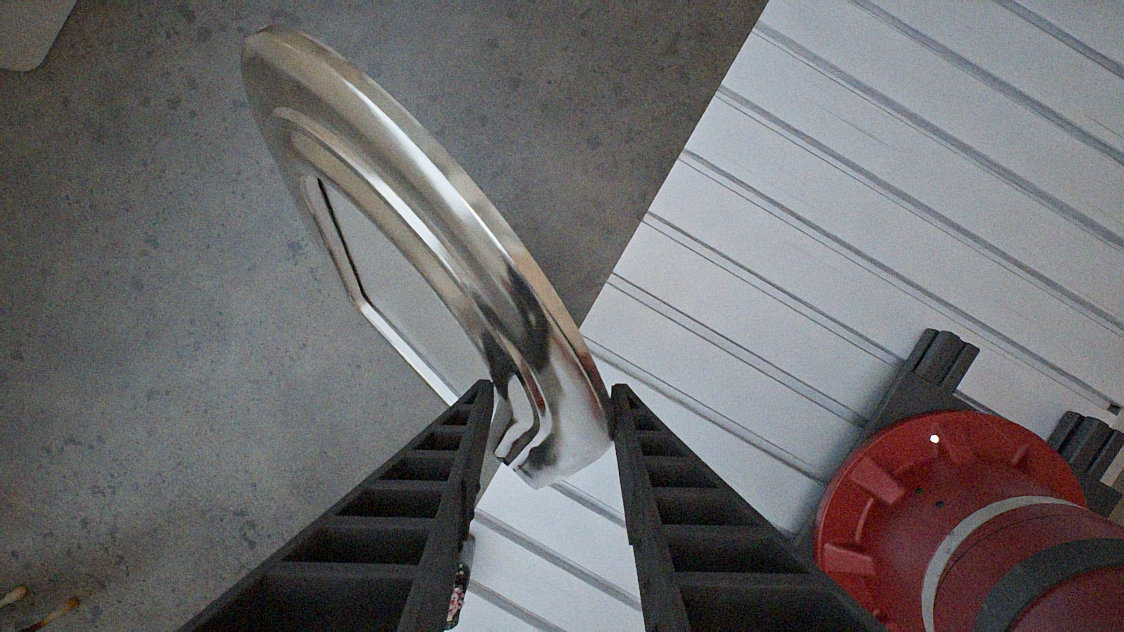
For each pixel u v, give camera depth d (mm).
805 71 466
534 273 129
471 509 141
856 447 454
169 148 477
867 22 462
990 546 341
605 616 503
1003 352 481
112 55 471
